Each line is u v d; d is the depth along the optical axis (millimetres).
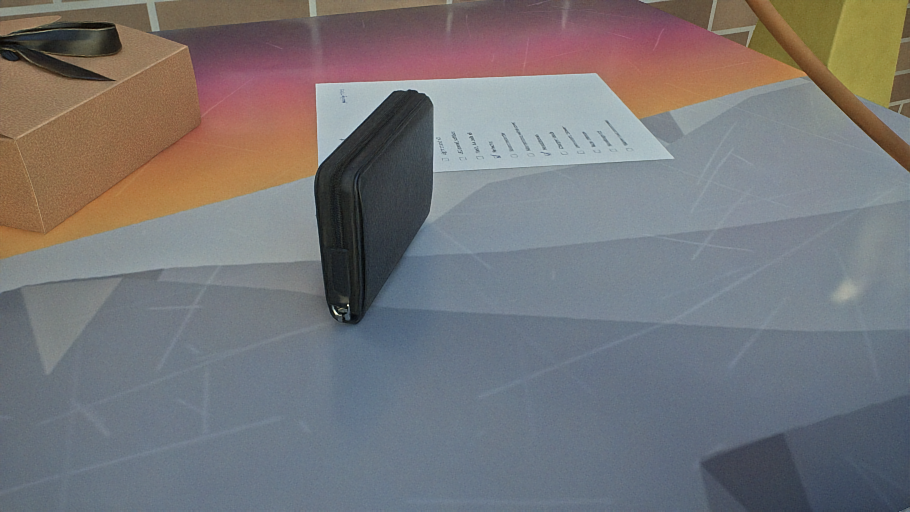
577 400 399
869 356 434
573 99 753
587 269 503
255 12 1177
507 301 471
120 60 600
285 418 384
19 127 497
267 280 485
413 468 359
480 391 404
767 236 543
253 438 373
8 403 389
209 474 353
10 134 489
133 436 372
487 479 354
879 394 408
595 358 428
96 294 469
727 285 490
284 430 377
